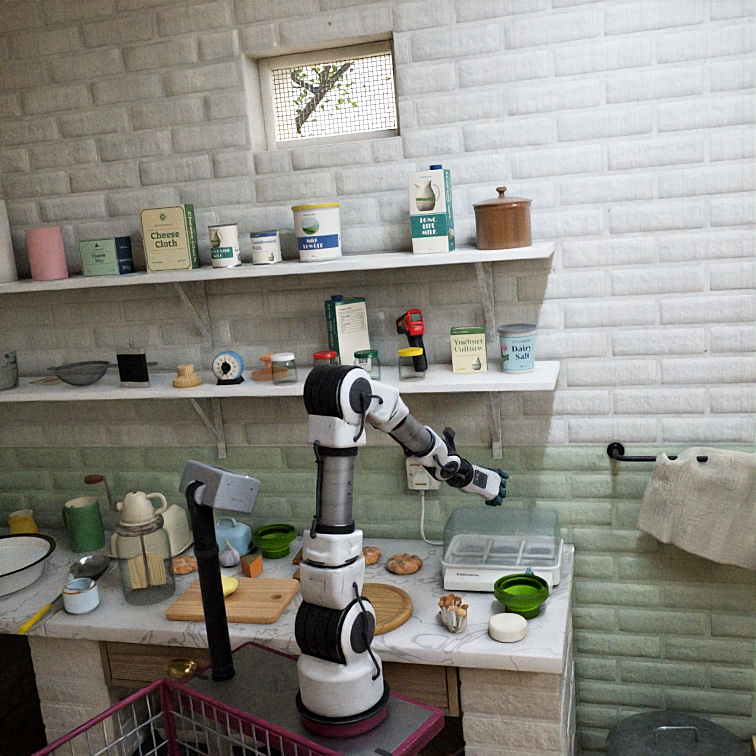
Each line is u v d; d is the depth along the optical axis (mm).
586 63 1949
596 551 2211
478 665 1740
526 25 1966
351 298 2153
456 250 2039
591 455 2155
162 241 2206
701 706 2226
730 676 2186
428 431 1715
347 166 2160
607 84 1947
